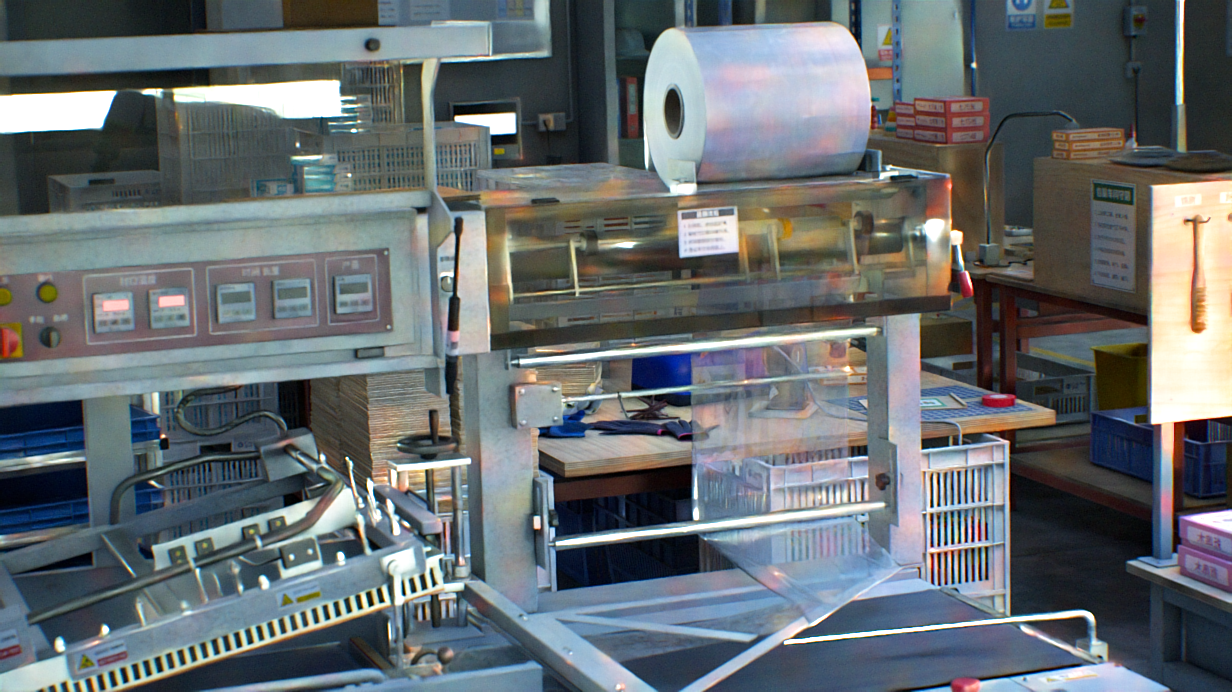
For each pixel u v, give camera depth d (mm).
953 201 8151
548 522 3940
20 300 3417
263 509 7866
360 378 5156
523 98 12561
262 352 3554
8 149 11660
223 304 3513
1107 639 6409
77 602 3186
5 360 3420
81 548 3748
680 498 6927
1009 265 8020
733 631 3850
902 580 4150
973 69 13408
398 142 8319
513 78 12527
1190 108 14025
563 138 12669
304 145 8507
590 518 7022
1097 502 7378
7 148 11658
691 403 5834
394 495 3737
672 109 4035
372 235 3590
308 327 3572
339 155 8281
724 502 5567
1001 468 5508
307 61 3178
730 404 5840
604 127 12326
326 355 3594
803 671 3621
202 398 7693
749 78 3902
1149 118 13935
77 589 3825
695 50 3900
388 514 3440
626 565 6716
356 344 3604
